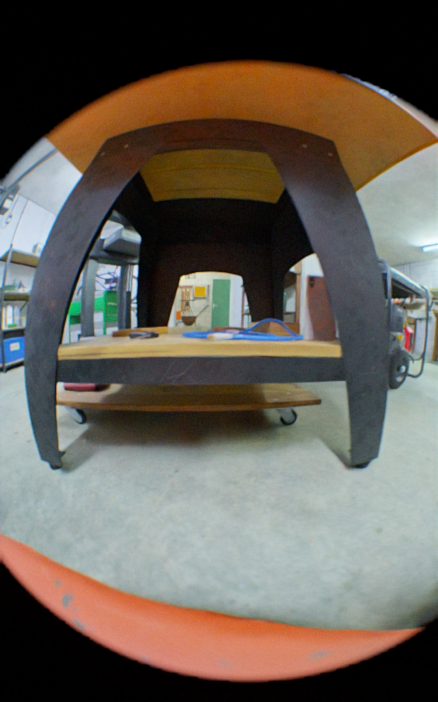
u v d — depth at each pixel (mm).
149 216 621
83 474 269
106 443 396
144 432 481
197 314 6757
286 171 230
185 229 811
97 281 2315
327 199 250
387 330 303
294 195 241
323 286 366
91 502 211
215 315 6713
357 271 278
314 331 389
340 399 786
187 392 564
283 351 277
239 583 136
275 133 197
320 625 57
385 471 329
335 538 198
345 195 254
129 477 305
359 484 308
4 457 163
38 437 217
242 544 202
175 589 113
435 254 2209
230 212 711
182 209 645
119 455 364
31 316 189
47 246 171
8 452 189
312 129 182
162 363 253
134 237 935
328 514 249
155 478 320
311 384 1002
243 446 461
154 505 253
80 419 444
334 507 262
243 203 632
